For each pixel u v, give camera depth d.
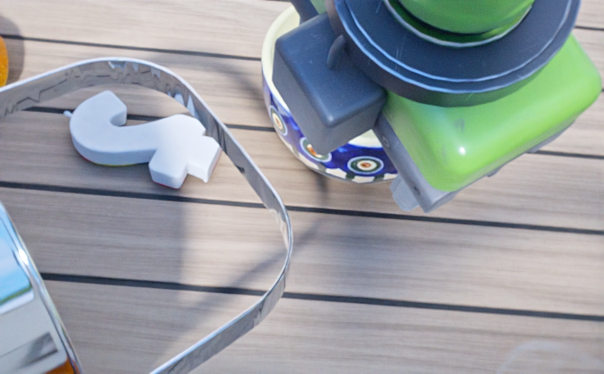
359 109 0.280
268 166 0.521
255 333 0.461
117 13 0.579
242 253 0.487
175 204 0.501
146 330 0.457
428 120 0.270
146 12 0.582
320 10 0.301
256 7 0.594
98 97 0.521
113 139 0.505
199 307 0.467
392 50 0.259
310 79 0.280
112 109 0.517
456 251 0.500
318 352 0.458
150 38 0.570
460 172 0.271
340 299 0.478
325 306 0.473
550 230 0.515
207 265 0.481
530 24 0.263
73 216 0.490
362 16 0.261
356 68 0.282
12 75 0.542
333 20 0.268
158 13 0.583
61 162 0.510
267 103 0.485
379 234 0.501
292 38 0.283
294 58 0.282
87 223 0.489
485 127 0.268
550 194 0.528
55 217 0.489
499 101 0.270
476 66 0.259
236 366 0.450
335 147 0.307
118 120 0.520
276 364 0.452
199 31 0.577
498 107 0.270
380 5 0.262
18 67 0.546
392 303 0.479
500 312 0.482
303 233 0.497
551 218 0.519
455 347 0.467
